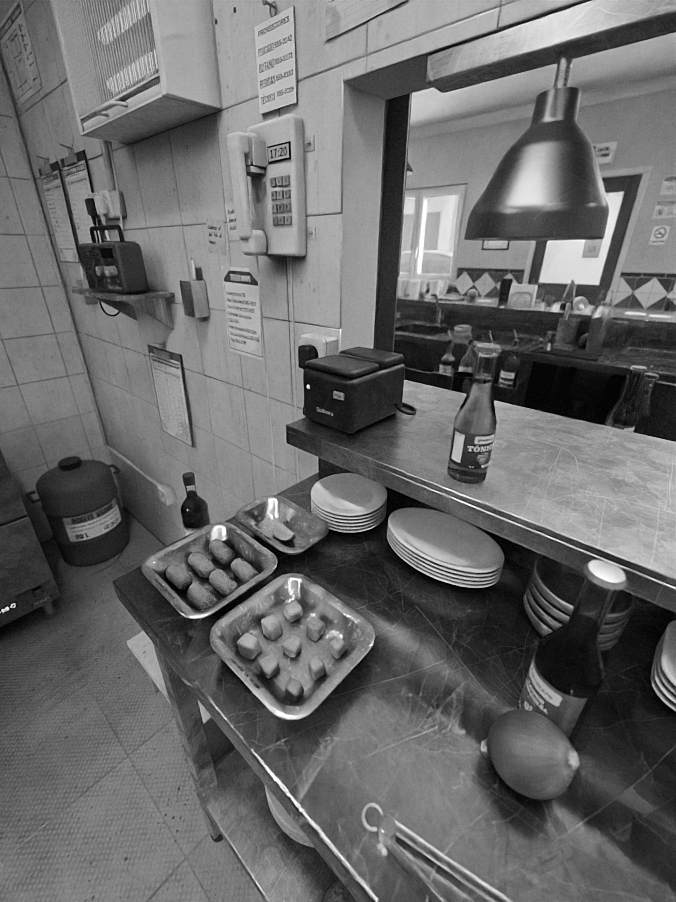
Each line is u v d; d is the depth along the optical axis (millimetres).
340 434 717
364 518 726
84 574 1858
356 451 656
